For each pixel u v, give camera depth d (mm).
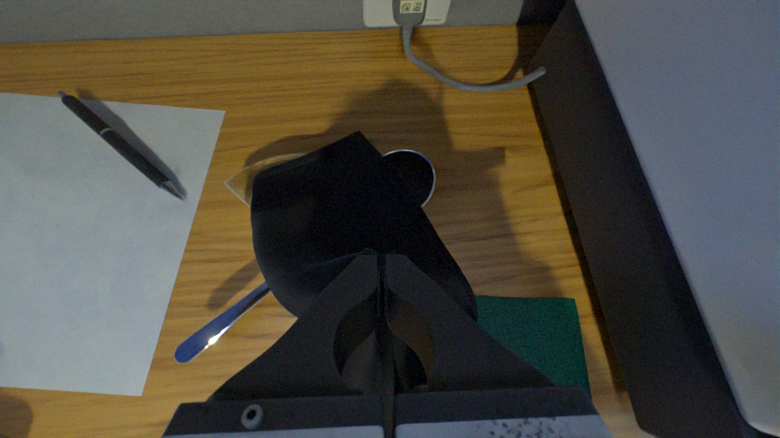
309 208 182
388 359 132
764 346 107
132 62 255
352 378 150
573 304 181
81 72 250
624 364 175
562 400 61
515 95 259
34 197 214
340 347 95
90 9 240
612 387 189
